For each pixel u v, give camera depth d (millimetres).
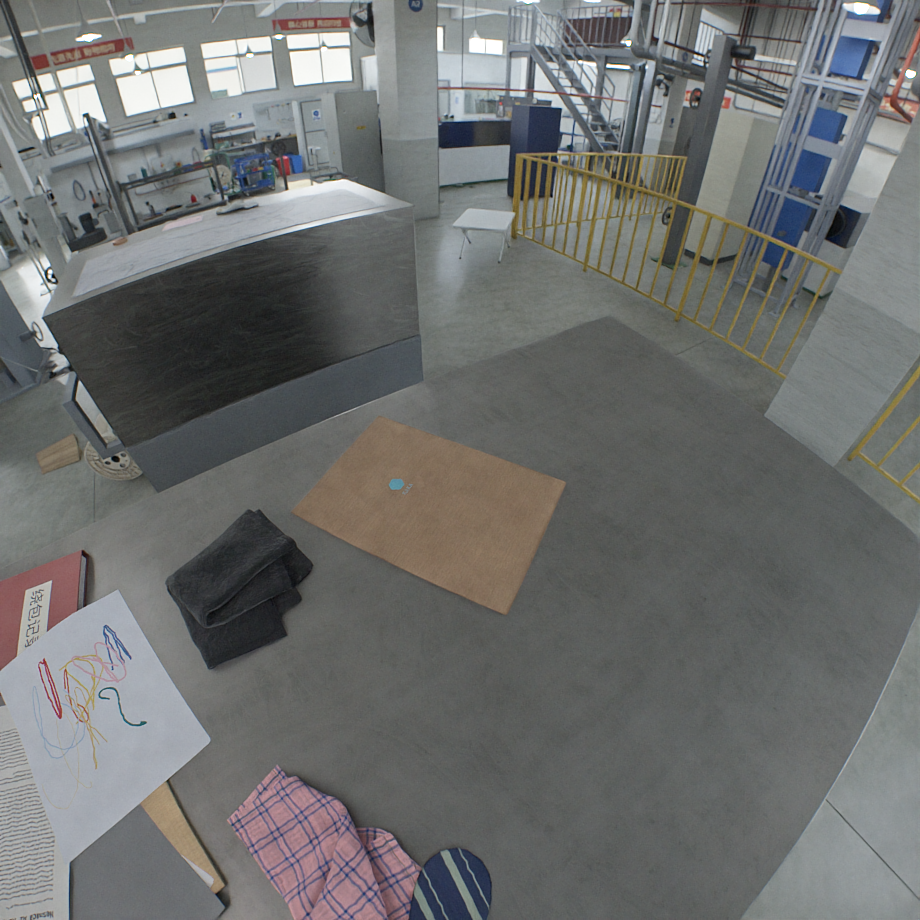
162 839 307
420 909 288
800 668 445
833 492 650
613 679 456
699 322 3916
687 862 312
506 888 308
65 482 2363
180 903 269
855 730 381
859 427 2085
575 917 286
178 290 1424
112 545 557
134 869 280
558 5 9225
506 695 446
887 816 1137
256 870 305
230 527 563
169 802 335
